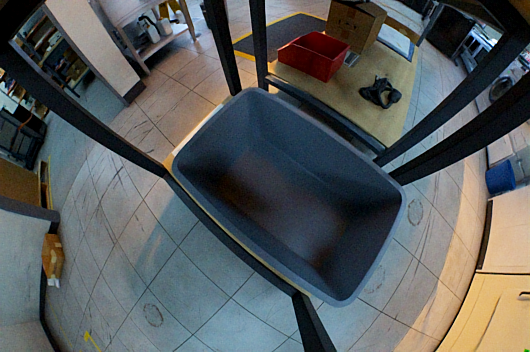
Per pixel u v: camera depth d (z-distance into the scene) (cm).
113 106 95.1
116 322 45.5
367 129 57.0
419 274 54.4
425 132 33.5
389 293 53.5
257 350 47.7
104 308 47.4
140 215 67.8
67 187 73.2
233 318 53.6
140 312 50.8
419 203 66.3
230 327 52.0
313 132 36.4
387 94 63.6
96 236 62.8
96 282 52.8
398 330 44.9
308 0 154.4
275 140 51.1
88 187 73.0
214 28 33.9
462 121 86.0
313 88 63.4
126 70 73.7
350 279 27.5
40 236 40.7
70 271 51.3
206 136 36.1
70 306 39.2
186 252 62.9
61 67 128.4
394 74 69.6
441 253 56.0
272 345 48.7
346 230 45.0
